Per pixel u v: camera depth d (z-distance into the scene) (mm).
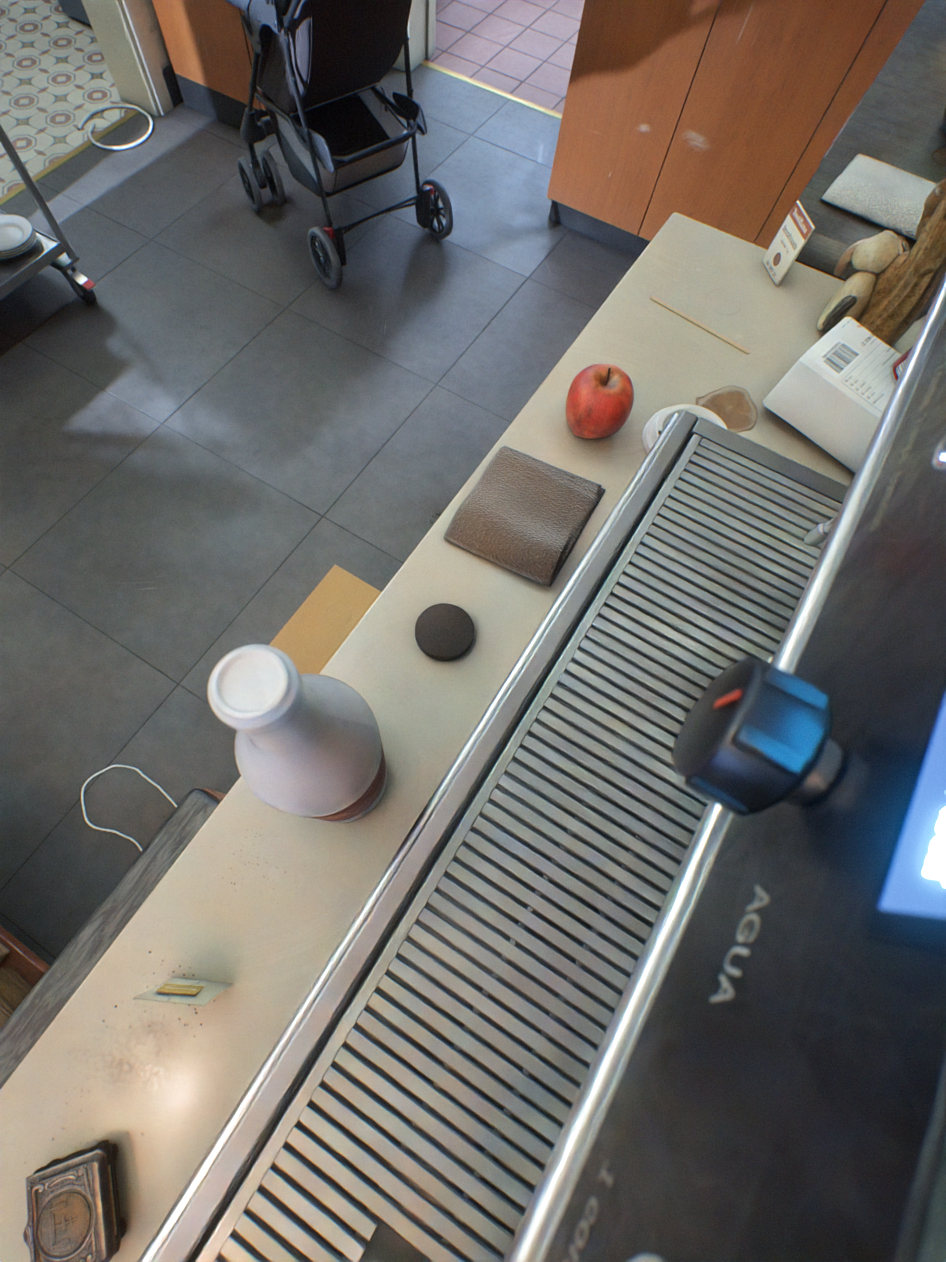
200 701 1385
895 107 822
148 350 1792
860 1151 80
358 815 428
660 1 1436
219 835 457
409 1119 331
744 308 696
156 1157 381
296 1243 286
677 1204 106
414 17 2267
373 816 465
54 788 1300
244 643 1443
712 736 136
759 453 482
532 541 536
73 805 1289
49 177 2083
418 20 2293
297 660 1078
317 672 1071
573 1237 128
